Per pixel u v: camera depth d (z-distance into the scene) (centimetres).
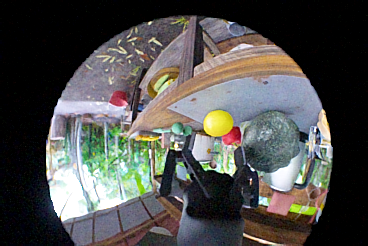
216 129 14.3
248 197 9.0
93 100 69.1
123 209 122.5
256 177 9.9
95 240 38.6
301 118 6.2
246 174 9.9
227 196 7.8
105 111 124.6
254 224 30.1
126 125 230.0
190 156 9.9
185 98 11.9
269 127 8.1
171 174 8.5
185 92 10.5
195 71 11.6
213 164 56.9
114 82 55.5
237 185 8.4
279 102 6.5
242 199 8.3
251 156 12.1
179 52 24.3
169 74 40.2
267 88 5.4
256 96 7.8
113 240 52.4
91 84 36.8
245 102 10.2
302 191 21.4
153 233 7.2
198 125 30.4
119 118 189.3
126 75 52.3
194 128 36.3
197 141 37.5
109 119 170.2
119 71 42.3
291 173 14.4
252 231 26.1
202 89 9.3
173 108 16.0
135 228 90.5
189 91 10.1
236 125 23.8
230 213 7.3
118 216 99.9
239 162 11.9
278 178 18.2
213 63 8.8
